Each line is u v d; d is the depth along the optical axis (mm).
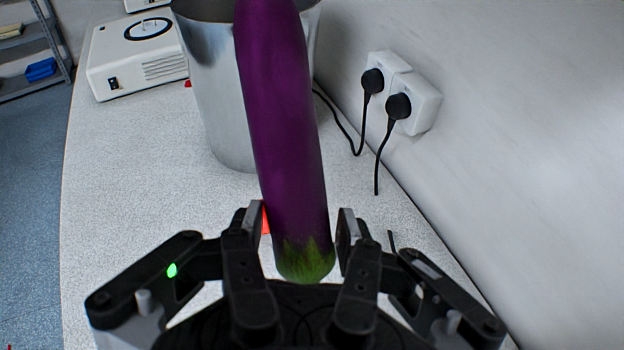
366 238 148
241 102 484
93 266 473
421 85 467
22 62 2234
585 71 257
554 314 363
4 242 1393
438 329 105
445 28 408
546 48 288
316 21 458
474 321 99
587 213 295
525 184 368
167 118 713
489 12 336
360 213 576
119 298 89
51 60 2300
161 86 793
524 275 402
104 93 725
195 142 667
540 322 388
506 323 455
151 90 781
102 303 84
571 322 338
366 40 586
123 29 805
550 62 289
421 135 532
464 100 422
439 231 562
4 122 2013
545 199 345
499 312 465
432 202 558
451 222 525
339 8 632
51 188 1651
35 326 1153
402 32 490
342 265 156
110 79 703
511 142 371
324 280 492
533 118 332
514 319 436
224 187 596
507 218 410
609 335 290
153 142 662
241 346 81
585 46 248
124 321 89
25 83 2186
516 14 305
